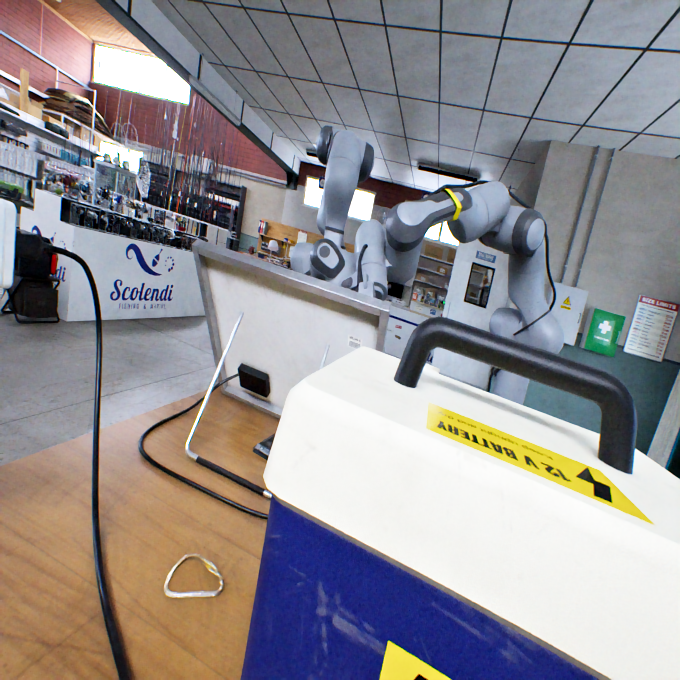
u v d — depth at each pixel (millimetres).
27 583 339
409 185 8198
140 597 355
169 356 3493
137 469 525
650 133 3843
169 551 412
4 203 352
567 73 3343
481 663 195
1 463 1634
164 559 401
